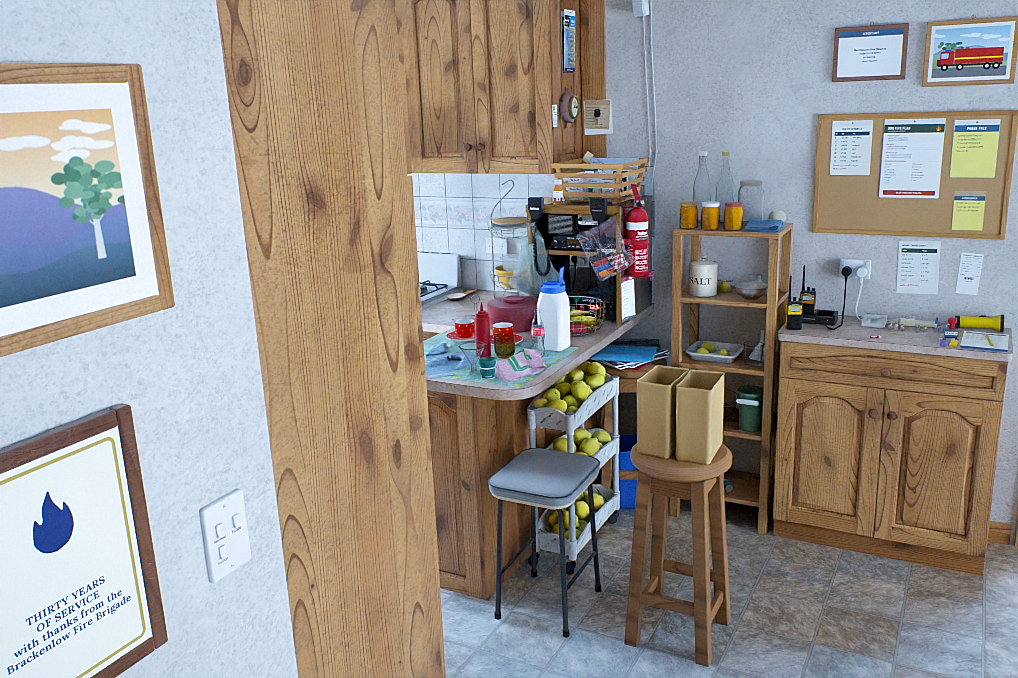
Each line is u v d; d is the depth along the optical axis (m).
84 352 1.032
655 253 3.933
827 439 3.434
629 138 3.854
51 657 1.014
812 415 3.438
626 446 4.083
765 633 3.030
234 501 1.259
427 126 3.941
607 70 3.823
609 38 3.782
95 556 1.053
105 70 1.000
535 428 3.542
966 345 3.116
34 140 0.938
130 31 1.048
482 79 3.753
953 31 3.165
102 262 1.026
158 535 1.154
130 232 1.056
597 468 3.142
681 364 3.672
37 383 0.983
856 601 3.193
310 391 1.589
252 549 1.314
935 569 3.377
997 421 3.128
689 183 3.779
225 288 1.219
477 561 3.268
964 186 3.281
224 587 1.270
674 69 3.686
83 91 0.983
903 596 3.211
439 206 4.403
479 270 4.387
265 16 1.408
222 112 1.185
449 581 3.360
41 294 0.962
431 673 2.068
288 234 1.501
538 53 3.603
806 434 3.469
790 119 3.519
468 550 3.275
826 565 3.437
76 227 0.992
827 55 3.396
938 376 3.183
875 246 3.490
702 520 2.775
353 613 1.769
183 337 1.161
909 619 3.074
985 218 3.276
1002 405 3.107
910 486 3.330
